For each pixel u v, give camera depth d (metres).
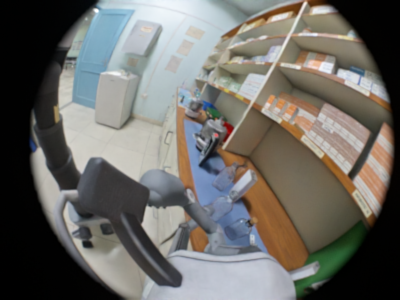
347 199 0.150
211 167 0.417
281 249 0.192
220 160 0.494
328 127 0.201
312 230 0.222
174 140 0.601
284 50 0.347
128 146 1.335
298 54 0.363
